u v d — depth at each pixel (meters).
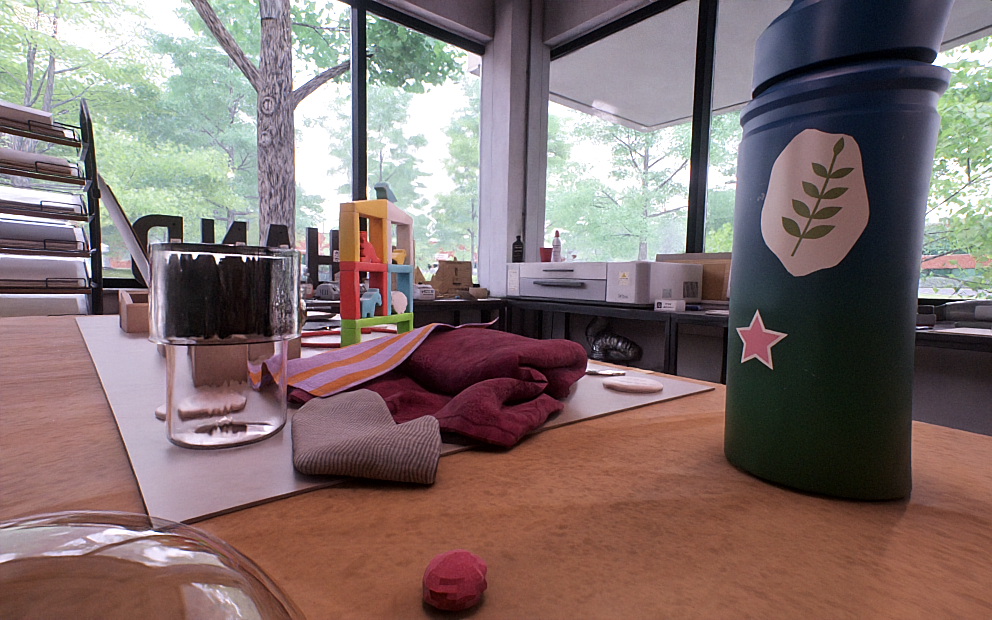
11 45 21.874
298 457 0.259
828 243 0.253
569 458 0.302
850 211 0.250
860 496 0.256
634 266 2.636
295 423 0.338
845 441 0.255
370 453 0.255
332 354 0.474
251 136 22.244
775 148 0.268
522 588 0.177
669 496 0.254
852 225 0.250
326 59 7.060
